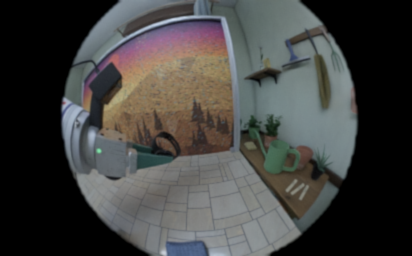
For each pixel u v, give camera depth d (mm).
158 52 261
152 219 75
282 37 299
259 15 341
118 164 63
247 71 825
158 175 232
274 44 408
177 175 242
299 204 90
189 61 287
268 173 332
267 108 712
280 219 51
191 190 185
